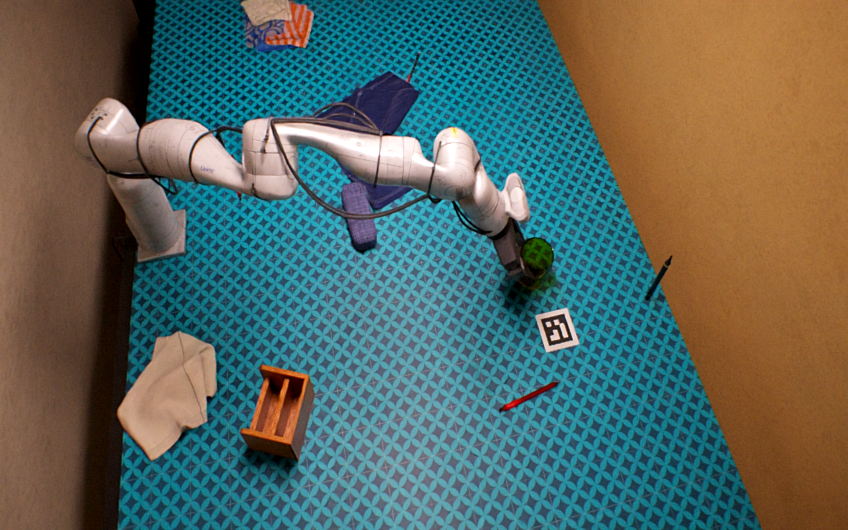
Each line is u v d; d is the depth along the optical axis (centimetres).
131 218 121.7
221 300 126.6
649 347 122.9
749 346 121.7
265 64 163.3
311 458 110.4
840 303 96.5
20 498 122.8
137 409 113.4
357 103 155.6
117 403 115.1
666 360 121.5
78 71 193.6
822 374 102.9
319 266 131.2
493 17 175.1
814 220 99.3
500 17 175.2
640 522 105.7
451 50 167.4
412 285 129.3
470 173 92.9
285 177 89.8
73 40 193.1
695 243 134.9
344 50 166.6
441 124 153.1
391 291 128.4
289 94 157.6
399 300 127.4
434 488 108.2
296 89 158.6
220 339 122.1
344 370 119.2
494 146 149.7
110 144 101.3
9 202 138.0
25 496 124.7
